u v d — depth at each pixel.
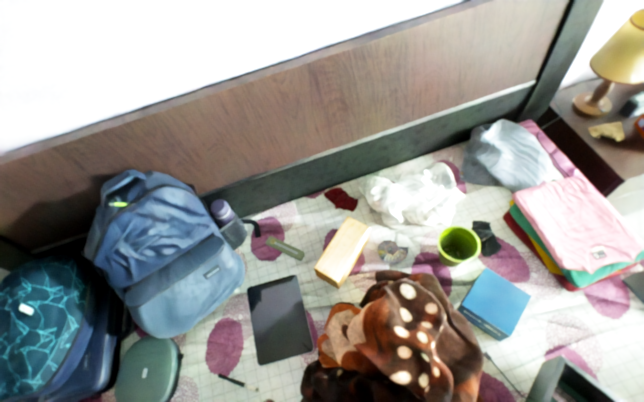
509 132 1.220
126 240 0.874
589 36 1.193
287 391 0.987
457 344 0.859
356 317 0.942
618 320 0.957
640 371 0.892
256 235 1.253
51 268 1.007
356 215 1.237
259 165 1.099
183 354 1.027
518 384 0.916
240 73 0.909
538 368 0.927
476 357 0.844
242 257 1.219
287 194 1.272
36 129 0.867
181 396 1.021
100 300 1.120
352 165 1.246
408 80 1.006
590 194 1.073
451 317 0.898
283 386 0.995
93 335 1.061
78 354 0.998
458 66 1.019
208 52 0.838
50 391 0.937
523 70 1.107
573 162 1.319
